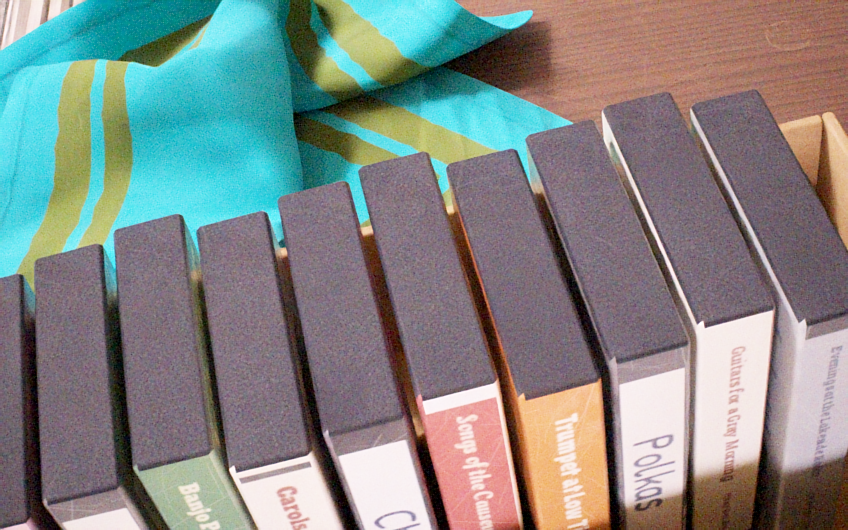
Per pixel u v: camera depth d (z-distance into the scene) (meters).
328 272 0.298
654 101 0.317
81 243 0.470
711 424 0.303
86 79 0.473
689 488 0.329
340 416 0.273
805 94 0.469
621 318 0.278
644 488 0.311
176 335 0.292
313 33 0.523
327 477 0.287
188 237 0.317
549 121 0.476
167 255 0.308
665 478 0.310
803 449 0.308
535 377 0.272
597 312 0.280
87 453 0.276
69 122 0.479
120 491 0.272
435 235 0.300
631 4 0.512
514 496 0.308
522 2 0.522
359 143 0.482
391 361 0.281
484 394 0.276
